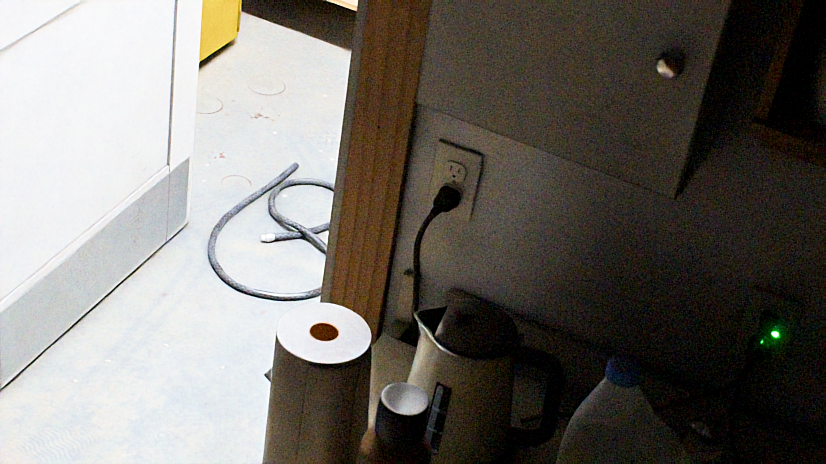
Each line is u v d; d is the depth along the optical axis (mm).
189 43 3580
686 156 1766
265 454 1886
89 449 3225
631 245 2044
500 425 1981
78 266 3454
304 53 4795
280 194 4121
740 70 1847
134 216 3629
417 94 1900
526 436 2007
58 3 2991
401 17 2017
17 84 2970
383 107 2103
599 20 1732
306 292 3748
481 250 2167
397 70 2062
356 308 2310
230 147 4282
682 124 1747
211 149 4260
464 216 2144
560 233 2089
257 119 4427
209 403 3395
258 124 4405
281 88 4594
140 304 3650
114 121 3390
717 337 2052
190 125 3742
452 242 2185
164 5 3416
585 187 2034
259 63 4703
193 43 3600
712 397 2092
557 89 1802
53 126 3153
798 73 1795
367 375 1805
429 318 1977
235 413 3379
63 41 3072
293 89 4599
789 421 2063
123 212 3568
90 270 3516
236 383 3462
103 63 3253
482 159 2090
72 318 3517
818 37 1781
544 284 2144
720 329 2043
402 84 2069
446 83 1872
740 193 1929
